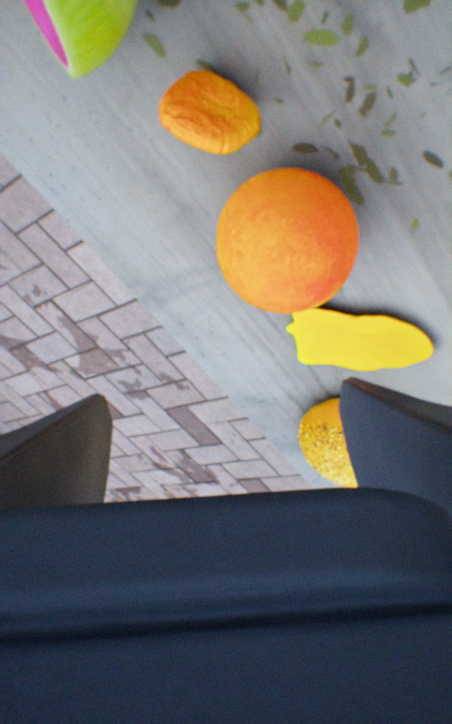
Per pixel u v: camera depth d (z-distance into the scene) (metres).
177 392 2.016
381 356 0.334
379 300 0.312
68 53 0.194
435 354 0.327
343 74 0.233
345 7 0.215
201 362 0.408
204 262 0.336
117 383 2.108
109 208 0.330
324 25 0.222
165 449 2.357
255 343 0.373
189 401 2.032
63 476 0.103
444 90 0.225
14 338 2.127
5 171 1.519
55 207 0.345
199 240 0.325
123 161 0.302
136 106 0.276
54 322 1.958
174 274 0.352
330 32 0.223
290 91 0.245
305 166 0.269
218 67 0.248
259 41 0.235
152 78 0.263
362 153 0.254
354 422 0.128
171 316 0.382
